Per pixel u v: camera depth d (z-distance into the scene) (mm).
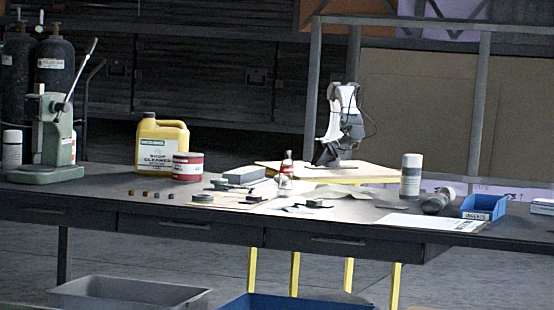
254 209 4561
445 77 10764
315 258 7484
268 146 12310
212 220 4549
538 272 7371
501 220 4556
